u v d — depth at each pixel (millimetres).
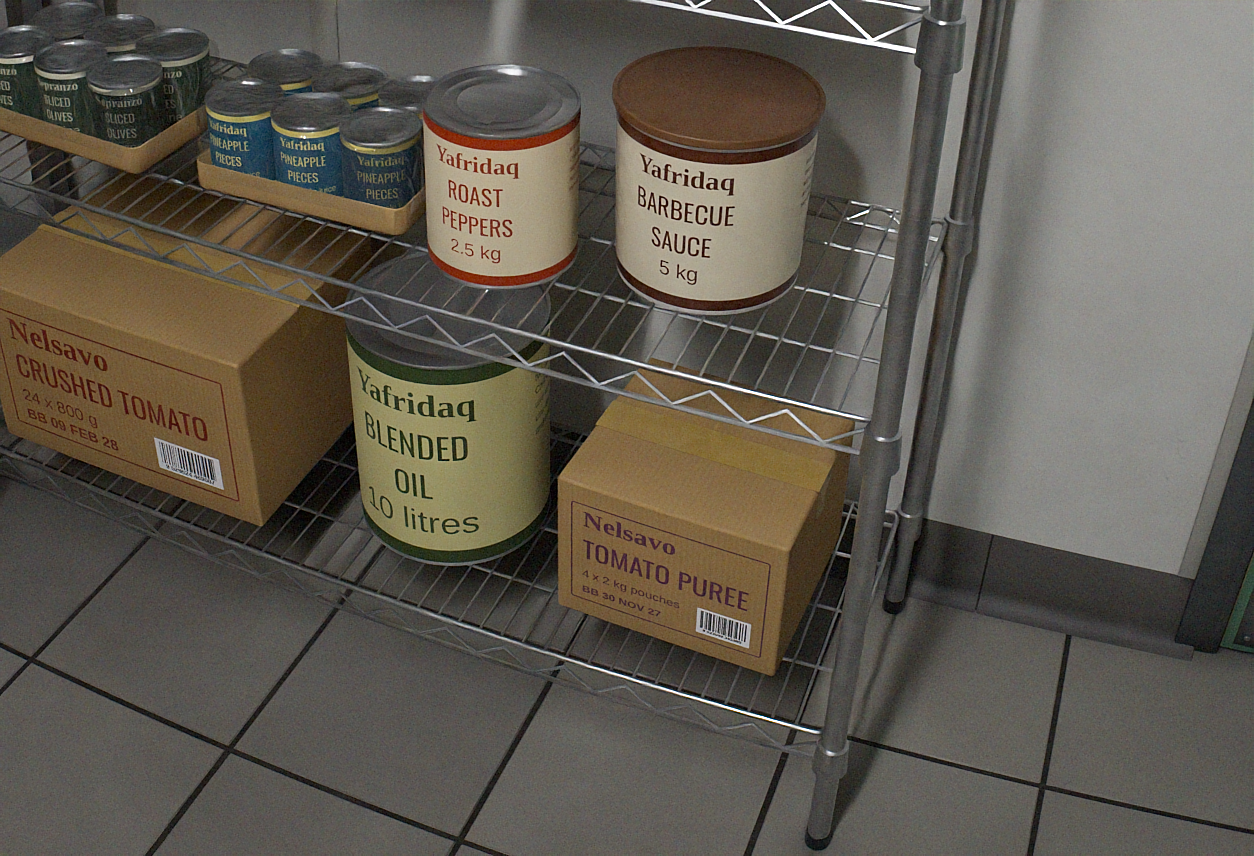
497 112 1338
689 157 1280
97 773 1420
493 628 1708
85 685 1534
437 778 1485
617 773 1519
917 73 1565
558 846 1419
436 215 1356
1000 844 1459
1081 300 1609
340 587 1741
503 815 1449
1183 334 1587
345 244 1739
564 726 1575
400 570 1782
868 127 1607
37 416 1645
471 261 1350
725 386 1255
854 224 1594
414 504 1538
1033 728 1618
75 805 1375
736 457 1509
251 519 1592
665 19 1632
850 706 1348
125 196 1788
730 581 1427
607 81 1686
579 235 1472
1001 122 1557
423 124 1353
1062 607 1782
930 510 1784
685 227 1312
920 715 1630
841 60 1586
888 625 1767
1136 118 1510
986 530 1771
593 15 1658
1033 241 1599
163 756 1457
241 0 1807
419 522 1548
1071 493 1712
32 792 1380
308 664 1616
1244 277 1540
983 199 1598
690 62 1416
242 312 1587
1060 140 1545
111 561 1725
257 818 1402
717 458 1505
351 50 1782
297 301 1364
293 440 1640
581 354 1854
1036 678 1693
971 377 1690
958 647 1737
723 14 1110
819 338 1733
